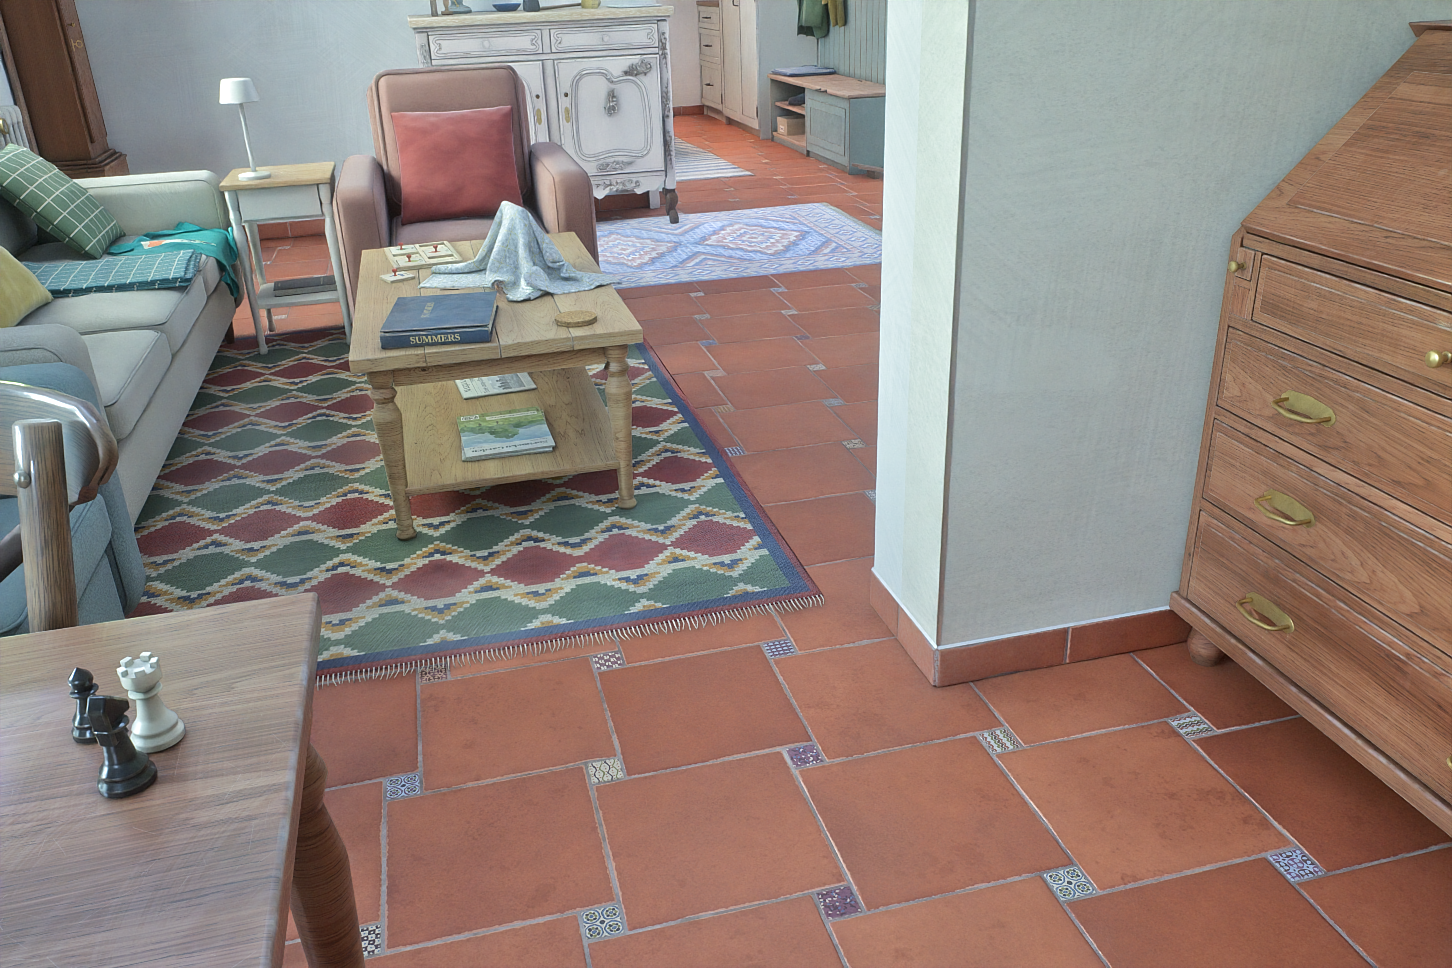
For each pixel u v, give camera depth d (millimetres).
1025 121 1635
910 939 1493
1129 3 1605
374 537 2612
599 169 5468
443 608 2308
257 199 3734
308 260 5259
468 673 2100
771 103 8095
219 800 655
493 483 2594
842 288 4464
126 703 662
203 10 5266
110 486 1969
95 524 1828
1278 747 1822
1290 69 1706
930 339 1827
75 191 3461
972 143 1628
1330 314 1587
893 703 1967
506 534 2602
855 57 7425
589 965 1475
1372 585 1579
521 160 3977
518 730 1936
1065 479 1899
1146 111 1675
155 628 834
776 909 1549
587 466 2635
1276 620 1778
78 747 706
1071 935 1489
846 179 6678
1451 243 1415
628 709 1980
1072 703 1949
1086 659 2061
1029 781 1769
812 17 7722
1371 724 1615
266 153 5567
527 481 2869
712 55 9247
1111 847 1633
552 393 3087
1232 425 1823
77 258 3433
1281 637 1774
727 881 1600
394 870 1644
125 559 2011
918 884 1581
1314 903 1526
